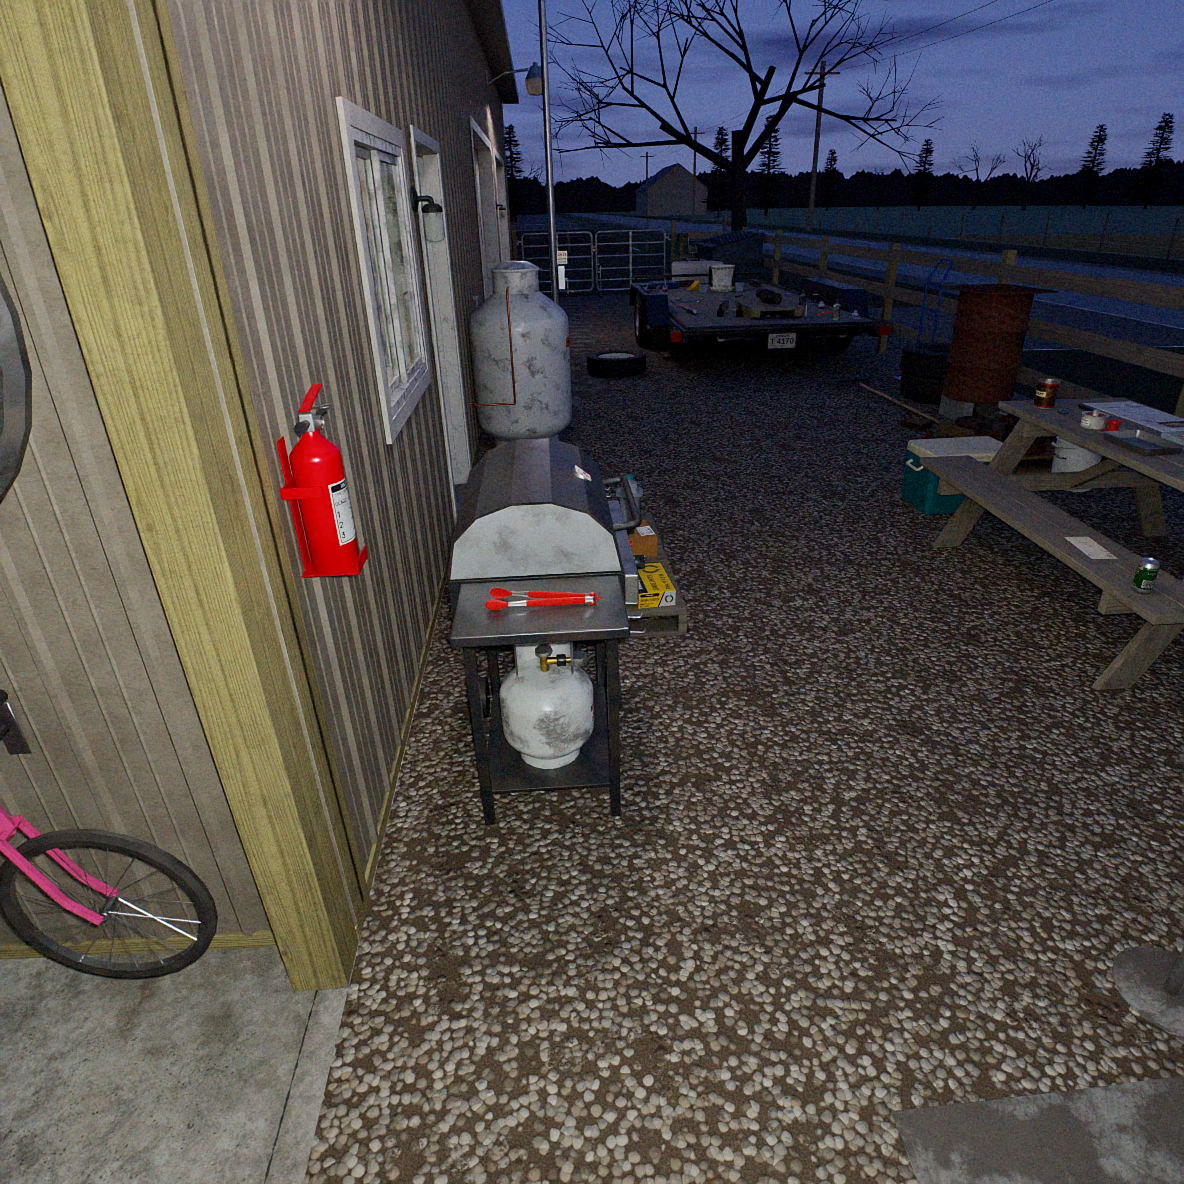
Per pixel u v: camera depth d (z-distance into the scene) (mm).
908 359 7068
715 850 2258
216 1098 1639
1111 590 2743
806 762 2600
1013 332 5975
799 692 2970
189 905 1922
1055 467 4930
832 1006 1802
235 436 1392
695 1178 1482
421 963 1939
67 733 1639
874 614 3508
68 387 1318
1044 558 3996
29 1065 1705
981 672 3056
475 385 5729
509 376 5483
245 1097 1641
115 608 1524
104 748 1681
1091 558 2949
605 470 5506
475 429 6048
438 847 2297
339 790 1911
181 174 1217
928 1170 1473
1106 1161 1469
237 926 1968
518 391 5530
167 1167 1513
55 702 1601
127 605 1508
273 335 1651
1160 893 2054
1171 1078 1606
